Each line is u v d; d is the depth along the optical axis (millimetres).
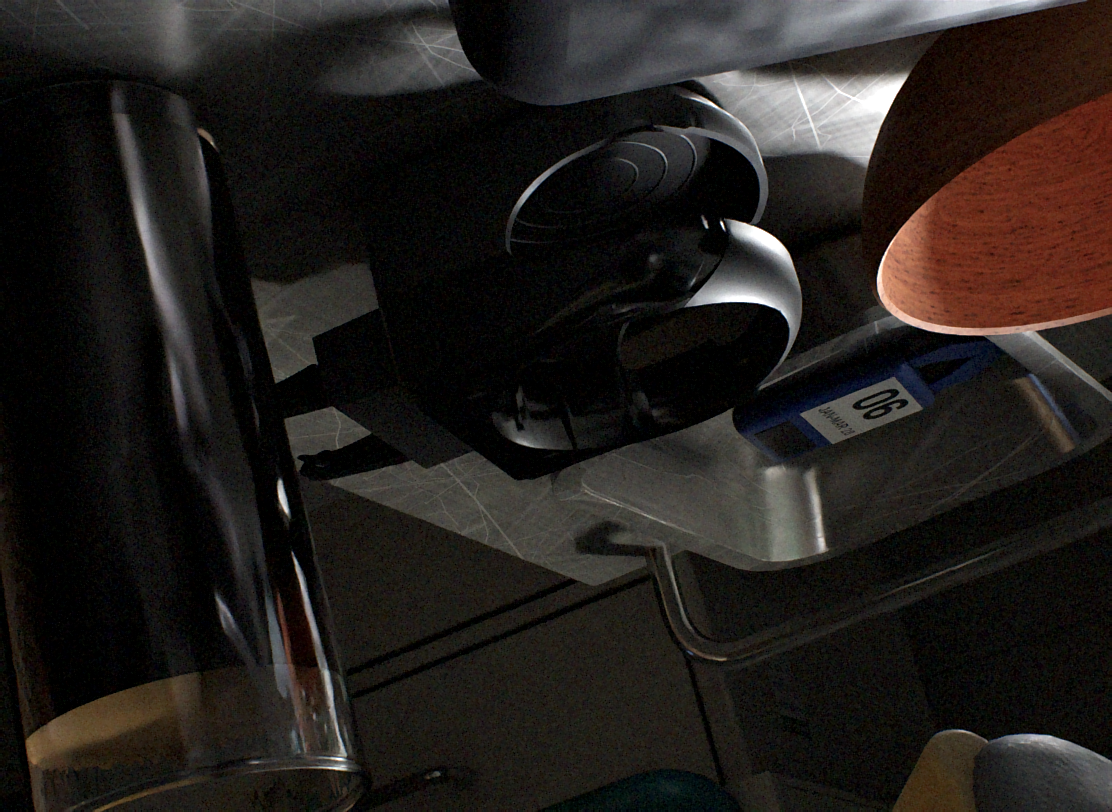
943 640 1749
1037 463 688
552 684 1289
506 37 313
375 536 1365
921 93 452
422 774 1271
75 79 428
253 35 429
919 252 509
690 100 482
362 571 1363
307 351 564
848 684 1453
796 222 568
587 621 1289
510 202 474
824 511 716
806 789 1164
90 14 410
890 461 708
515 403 517
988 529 1754
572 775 1270
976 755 113
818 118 519
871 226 464
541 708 1288
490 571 1323
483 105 475
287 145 470
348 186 493
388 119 471
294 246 512
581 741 1272
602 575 795
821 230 576
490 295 469
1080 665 1696
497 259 471
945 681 1740
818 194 556
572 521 734
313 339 495
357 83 455
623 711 1265
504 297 468
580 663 1284
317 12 428
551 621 1299
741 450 697
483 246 473
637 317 463
